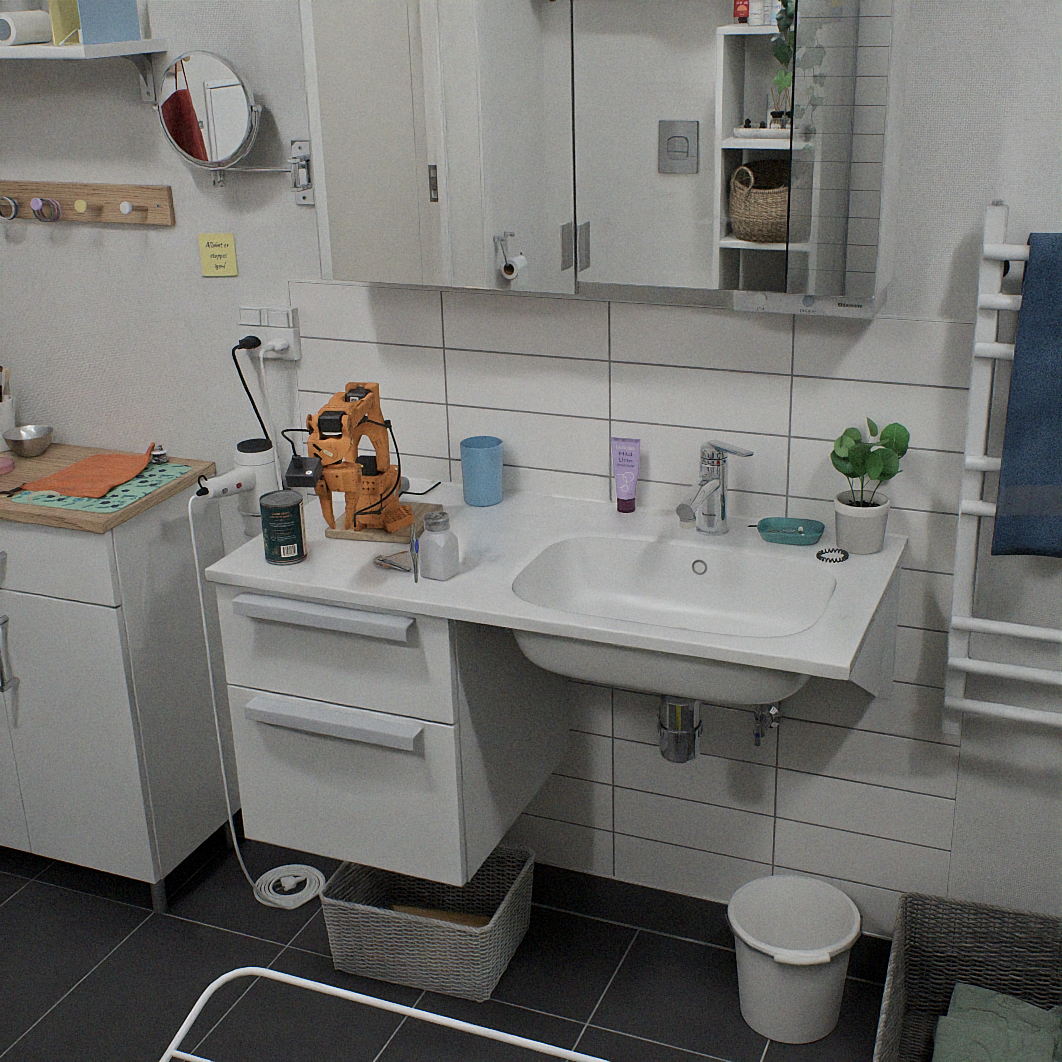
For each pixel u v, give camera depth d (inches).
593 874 108.58
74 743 106.90
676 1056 95.81
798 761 98.47
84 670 103.84
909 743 94.76
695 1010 99.94
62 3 93.24
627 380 93.66
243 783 94.30
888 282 83.52
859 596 81.86
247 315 102.44
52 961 106.99
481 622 81.84
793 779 99.12
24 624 104.61
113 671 102.73
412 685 86.04
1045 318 77.99
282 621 86.52
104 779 106.98
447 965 100.81
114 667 102.56
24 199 107.01
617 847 106.98
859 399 88.08
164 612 105.71
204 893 114.30
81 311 109.36
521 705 95.57
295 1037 98.58
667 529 92.36
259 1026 99.72
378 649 86.10
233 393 106.48
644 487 95.84
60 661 104.48
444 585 85.01
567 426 96.51
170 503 104.83
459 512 96.33
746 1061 95.20
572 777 106.41
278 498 88.51
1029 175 80.08
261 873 116.61
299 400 104.25
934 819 95.97
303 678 89.18
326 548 91.00
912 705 93.74
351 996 44.89
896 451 87.33
